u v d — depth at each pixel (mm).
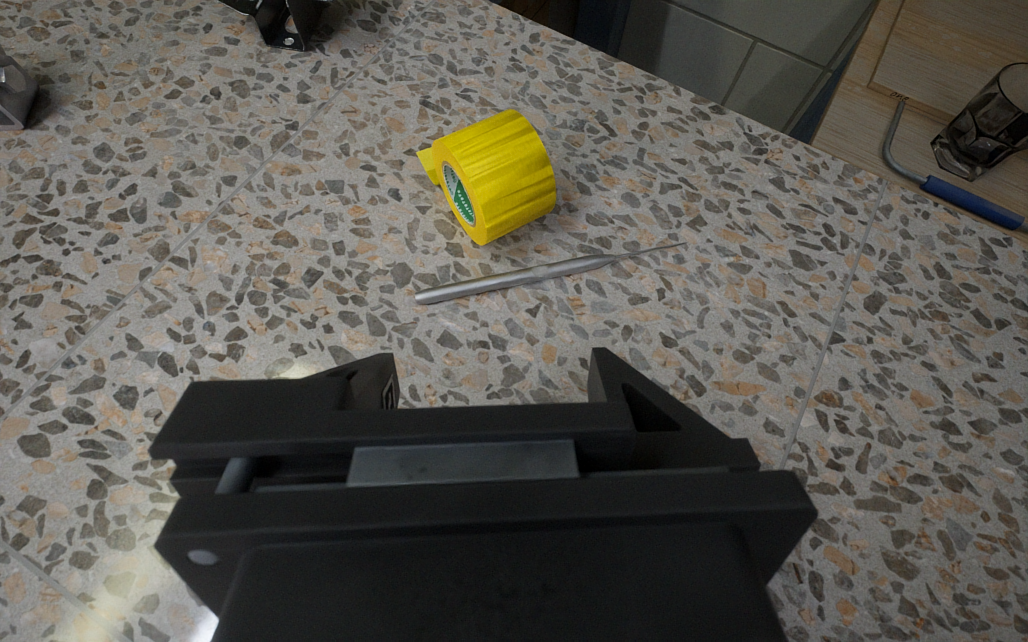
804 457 245
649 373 257
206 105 310
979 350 272
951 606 222
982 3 735
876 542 231
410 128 311
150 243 271
